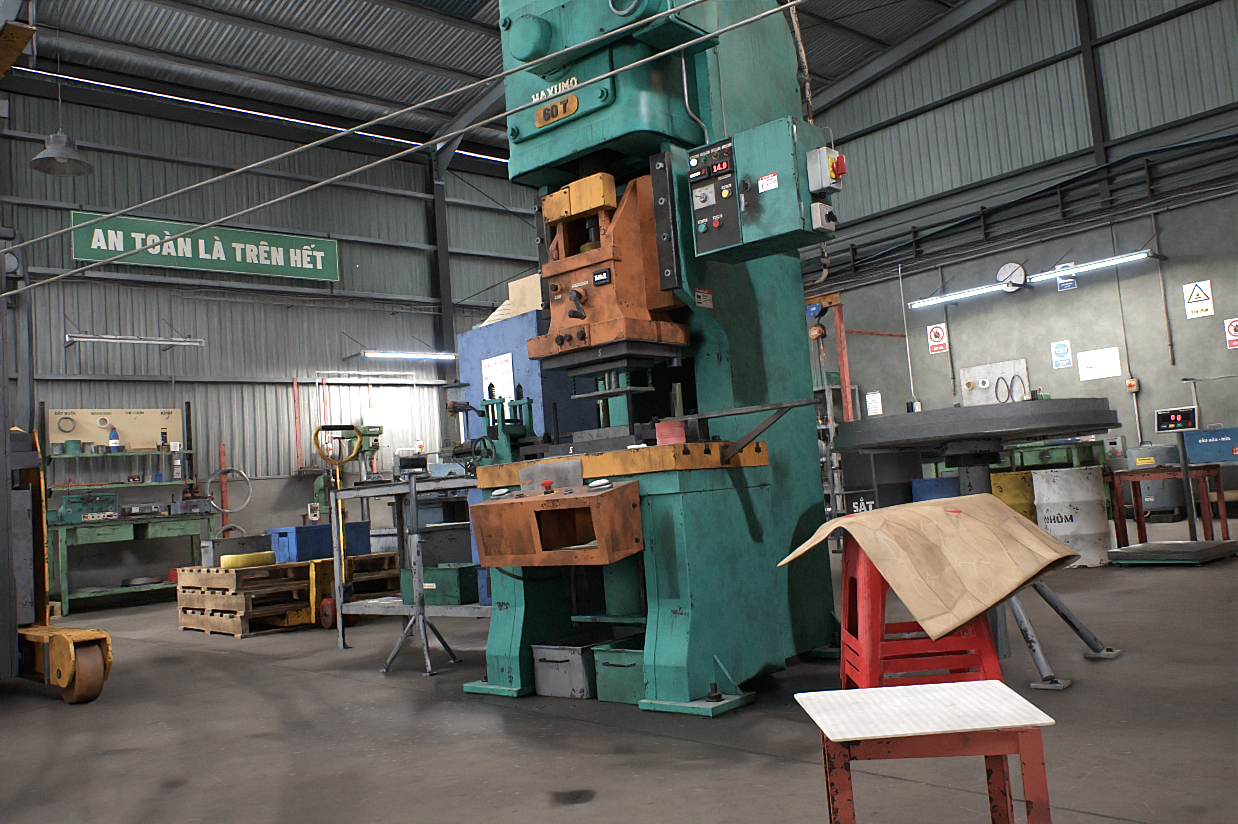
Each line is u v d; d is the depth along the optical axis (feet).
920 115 40.520
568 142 11.623
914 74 40.716
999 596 8.070
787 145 10.362
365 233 39.860
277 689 13.215
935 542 8.379
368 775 8.478
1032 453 34.187
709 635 10.166
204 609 21.729
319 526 21.232
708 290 11.598
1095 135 34.957
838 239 43.295
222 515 33.943
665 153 11.293
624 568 11.291
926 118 40.317
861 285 42.034
